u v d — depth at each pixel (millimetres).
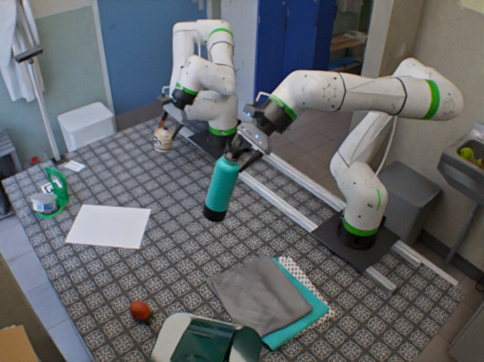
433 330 1202
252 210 1626
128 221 1561
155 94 3187
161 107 3293
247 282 1324
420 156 2232
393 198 2169
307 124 3516
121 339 1172
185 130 2027
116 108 3021
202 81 1593
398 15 1752
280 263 1383
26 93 2343
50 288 2135
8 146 2330
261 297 1280
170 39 2997
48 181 1740
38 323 1325
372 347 1164
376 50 1855
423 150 2199
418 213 2088
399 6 1719
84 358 1828
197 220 1577
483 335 1598
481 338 1613
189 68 1561
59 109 2714
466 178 1668
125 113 3097
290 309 1243
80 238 1484
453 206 2169
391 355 1141
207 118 1802
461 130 1954
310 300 1269
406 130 2242
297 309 1240
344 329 1215
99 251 1440
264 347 1168
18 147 2649
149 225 1549
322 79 994
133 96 3063
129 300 1283
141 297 1295
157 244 1476
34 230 1507
